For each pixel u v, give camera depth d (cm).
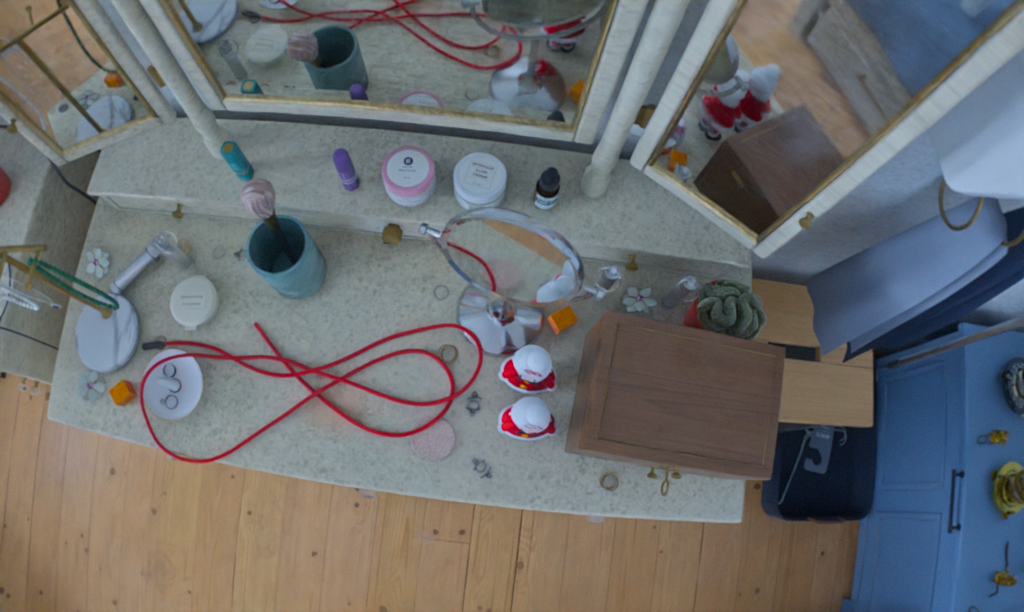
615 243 73.8
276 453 73.0
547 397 77.0
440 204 73.7
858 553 140.6
